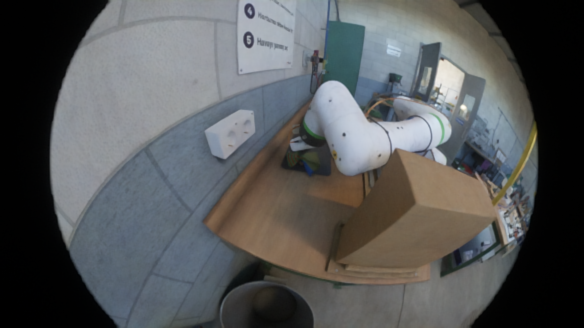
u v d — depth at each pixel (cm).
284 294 73.0
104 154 6.4
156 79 12.1
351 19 156.5
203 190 29.7
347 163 24.4
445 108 393.8
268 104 51.6
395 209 13.7
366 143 23.0
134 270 7.9
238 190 42.8
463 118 134.3
